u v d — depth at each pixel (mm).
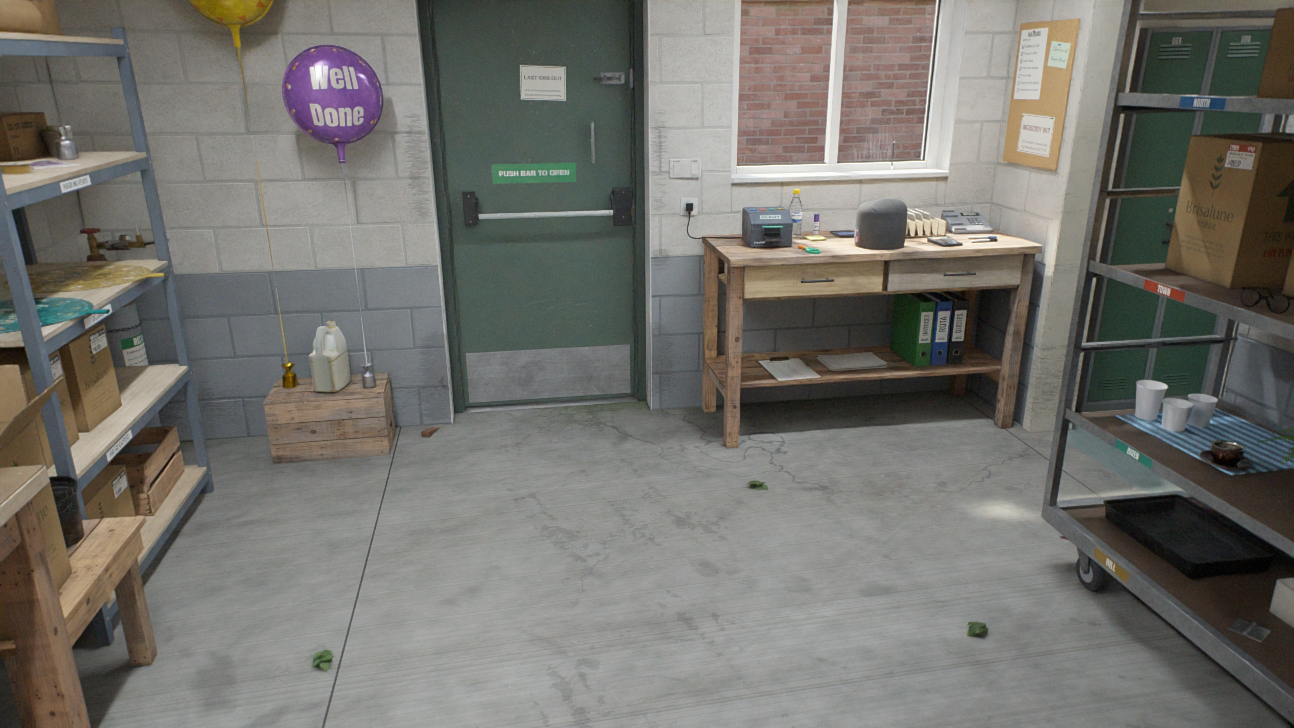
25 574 1917
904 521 3523
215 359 4204
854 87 7991
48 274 3233
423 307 4283
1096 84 3838
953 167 4493
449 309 4445
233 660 2740
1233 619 2554
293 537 3434
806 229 4471
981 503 3664
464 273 4459
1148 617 2929
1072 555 3285
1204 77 4077
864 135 8145
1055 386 4291
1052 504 3161
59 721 2039
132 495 3312
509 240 4443
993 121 4452
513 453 4146
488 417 4566
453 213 4357
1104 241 4307
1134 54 3823
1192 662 2717
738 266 3871
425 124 4018
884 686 2604
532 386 4708
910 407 4669
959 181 4522
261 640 2831
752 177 4323
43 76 3680
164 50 3765
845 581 3121
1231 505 2425
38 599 1939
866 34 7858
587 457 4100
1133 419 2981
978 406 4678
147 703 2568
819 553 3297
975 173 4522
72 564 2383
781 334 4632
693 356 4592
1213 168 2625
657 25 4045
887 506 3640
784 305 4583
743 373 4305
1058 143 4000
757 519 3540
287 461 4062
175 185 3935
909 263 4020
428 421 4470
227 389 4256
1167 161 4180
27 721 2135
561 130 4314
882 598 3023
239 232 4039
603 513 3593
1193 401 2907
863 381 4798
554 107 4275
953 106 4407
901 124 8172
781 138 8030
